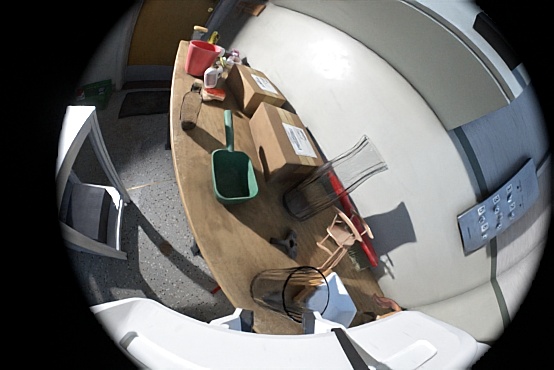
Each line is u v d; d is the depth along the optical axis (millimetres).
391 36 136
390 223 339
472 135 172
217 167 228
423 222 284
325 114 389
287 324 163
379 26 133
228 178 238
